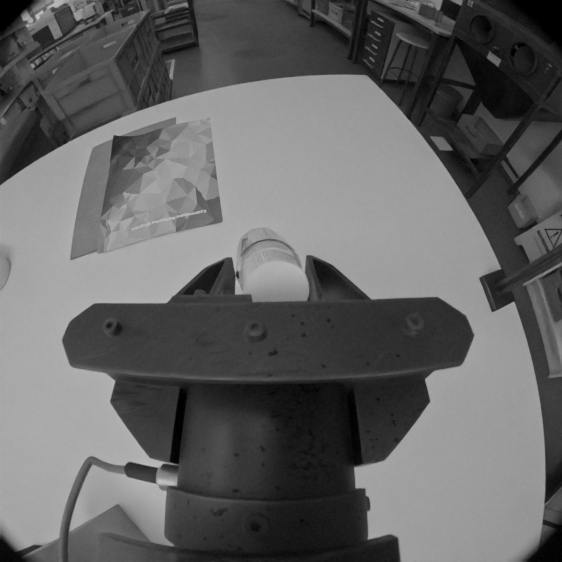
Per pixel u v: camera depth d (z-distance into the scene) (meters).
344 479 0.058
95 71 0.707
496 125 1.444
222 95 0.505
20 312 0.339
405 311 0.062
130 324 0.062
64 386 0.301
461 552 0.196
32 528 0.196
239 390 0.067
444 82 1.379
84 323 0.062
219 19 2.874
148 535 0.230
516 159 1.385
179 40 2.256
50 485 0.240
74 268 0.365
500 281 0.317
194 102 0.500
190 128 0.462
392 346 0.056
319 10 2.247
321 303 0.065
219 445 0.058
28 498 0.222
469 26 0.752
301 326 0.061
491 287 0.330
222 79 1.984
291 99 0.492
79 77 0.690
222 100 0.497
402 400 0.077
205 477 0.054
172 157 0.430
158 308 0.065
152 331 0.061
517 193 1.488
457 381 0.298
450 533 0.216
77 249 0.372
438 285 0.345
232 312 0.064
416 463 0.265
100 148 0.459
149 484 0.260
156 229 0.376
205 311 0.064
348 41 2.390
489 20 0.598
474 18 0.682
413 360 0.053
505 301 0.322
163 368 0.054
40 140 0.740
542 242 1.158
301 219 0.383
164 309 0.065
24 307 0.343
